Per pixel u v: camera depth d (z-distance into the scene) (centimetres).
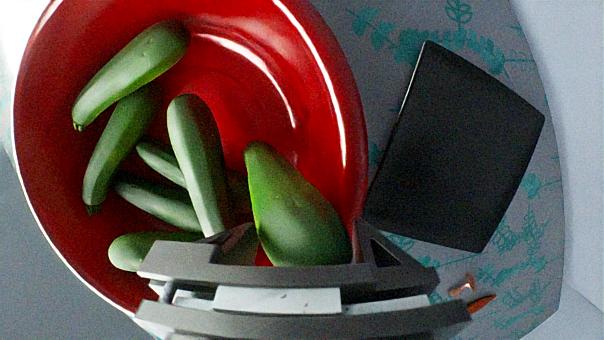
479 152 25.9
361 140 13.3
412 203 28.2
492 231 28.6
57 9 11.2
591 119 22.1
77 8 12.5
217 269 6.7
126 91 19.8
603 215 25.1
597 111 20.3
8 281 38.3
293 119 26.3
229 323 5.1
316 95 15.6
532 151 24.9
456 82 23.8
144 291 21.5
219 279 6.3
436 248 31.2
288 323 5.0
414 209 28.4
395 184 27.6
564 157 32.0
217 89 25.5
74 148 21.5
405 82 25.0
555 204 28.9
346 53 24.4
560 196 28.4
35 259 51.7
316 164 21.9
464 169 26.6
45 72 14.5
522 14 25.0
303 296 5.9
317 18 11.6
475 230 29.3
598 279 29.0
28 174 15.6
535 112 23.5
